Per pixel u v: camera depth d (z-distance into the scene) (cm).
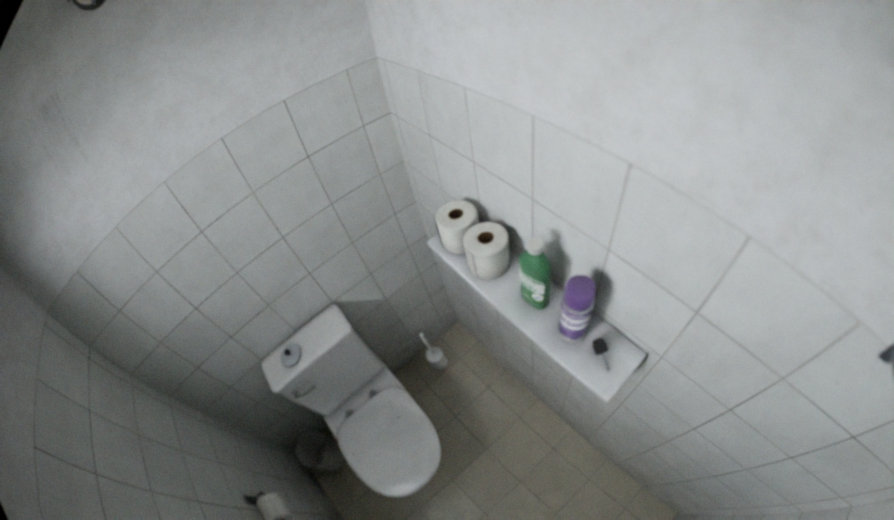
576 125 50.8
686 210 45.9
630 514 145.7
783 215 34.9
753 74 27.7
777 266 39.3
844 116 22.9
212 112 53.8
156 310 61.7
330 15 62.7
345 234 112.3
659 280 59.0
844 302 33.5
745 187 36.8
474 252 79.0
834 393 40.9
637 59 36.3
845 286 32.4
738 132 33.3
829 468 48.8
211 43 43.3
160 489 43.4
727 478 83.7
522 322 79.8
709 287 51.0
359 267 126.3
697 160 39.7
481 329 177.4
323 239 105.7
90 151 28.3
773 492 69.3
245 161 69.0
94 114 25.5
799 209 32.7
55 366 23.4
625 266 63.6
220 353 89.1
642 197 50.5
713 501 101.9
